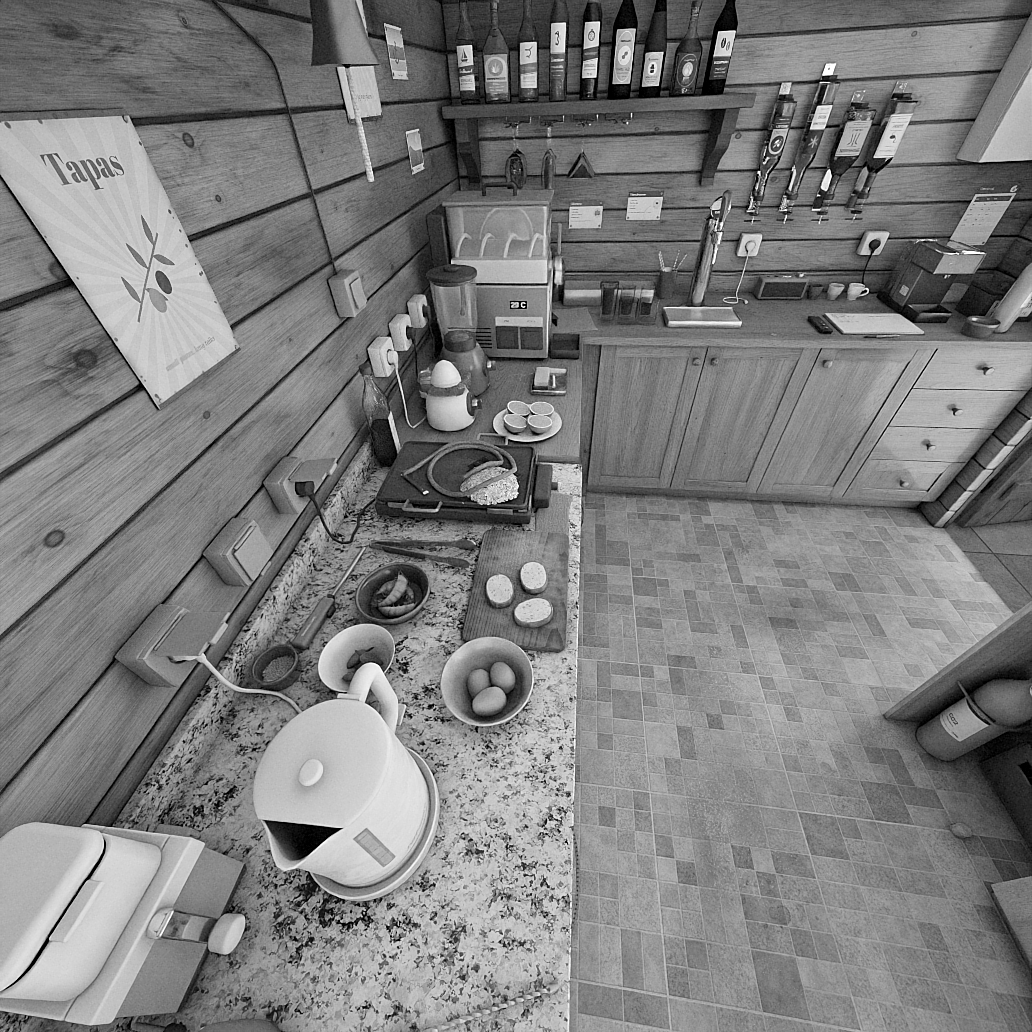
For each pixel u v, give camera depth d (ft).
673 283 6.916
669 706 5.405
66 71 1.633
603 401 6.808
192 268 2.168
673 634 6.113
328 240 3.322
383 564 3.279
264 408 2.739
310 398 3.209
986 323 5.680
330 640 2.623
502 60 5.375
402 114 4.514
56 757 1.723
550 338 5.812
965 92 5.481
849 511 7.761
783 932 3.962
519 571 3.123
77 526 1.741
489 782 2.222
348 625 2.907
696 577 6.811
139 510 2.007
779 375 6.254
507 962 1.767
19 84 1.504
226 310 2.401
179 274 2.100
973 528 7.390
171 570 2.162
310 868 1.515
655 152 6.157
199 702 2.328
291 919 1.879
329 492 3.534
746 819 4.563
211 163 2.263
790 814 4.585
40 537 1.624
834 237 6.588
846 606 6.366
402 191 4.611
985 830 4.461
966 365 5.874
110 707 1.913
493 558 3.217
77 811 1.813
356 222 3.715
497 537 3.367
